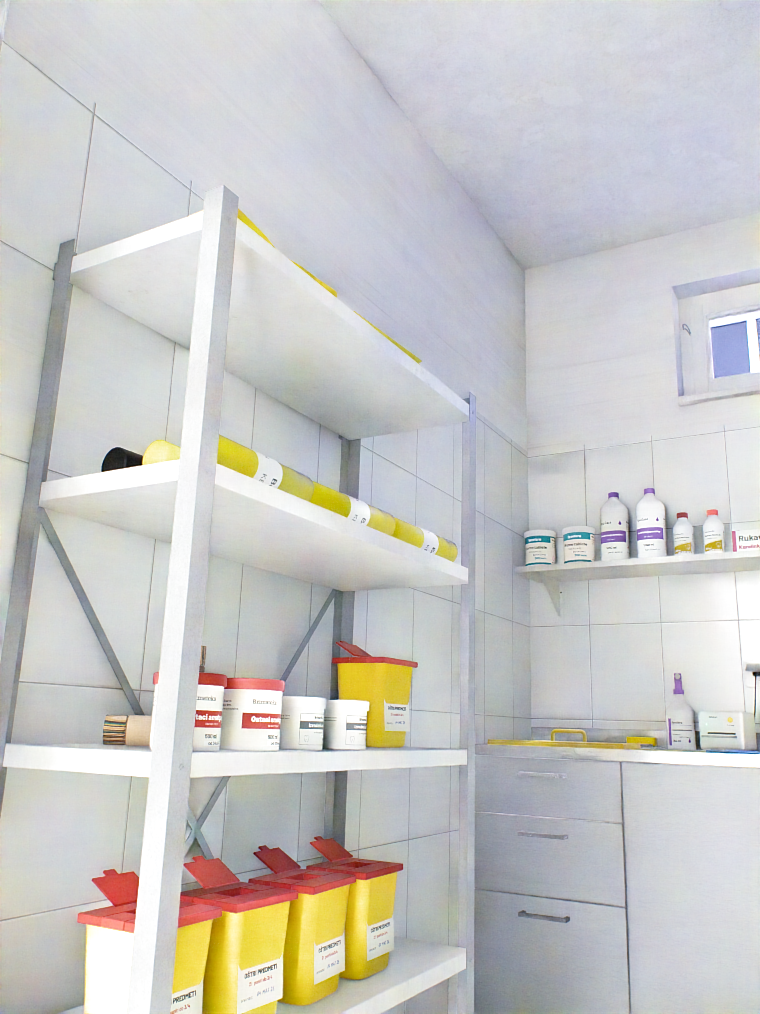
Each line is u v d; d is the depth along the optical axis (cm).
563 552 317.7
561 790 244.3
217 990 117.8
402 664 175.4
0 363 129.9
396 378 174.8
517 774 248.1
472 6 227.2
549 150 282.3
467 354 292.5
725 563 273.3
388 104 258.1
